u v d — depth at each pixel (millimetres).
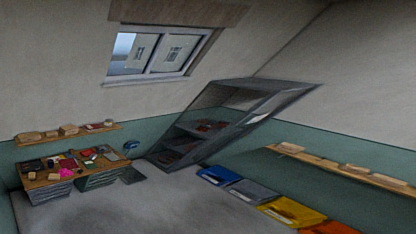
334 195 1782
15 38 877
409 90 1288
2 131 1401
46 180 1622
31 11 806
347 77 1490
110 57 1160
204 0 1047
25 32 870
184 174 2798
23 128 1456
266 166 2190
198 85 1806
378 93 1395
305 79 1689
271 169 2157
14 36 868
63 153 2039
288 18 1421
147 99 1708
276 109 1936
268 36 1526
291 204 2093
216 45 1402
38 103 1283
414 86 1268
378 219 1600
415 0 1172
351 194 1685
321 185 1837
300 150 1783
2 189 1922
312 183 1889
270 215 2095
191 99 2002
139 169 2917
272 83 1643
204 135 2094
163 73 1560
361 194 1634
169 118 2222
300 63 1682
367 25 1340
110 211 2167
